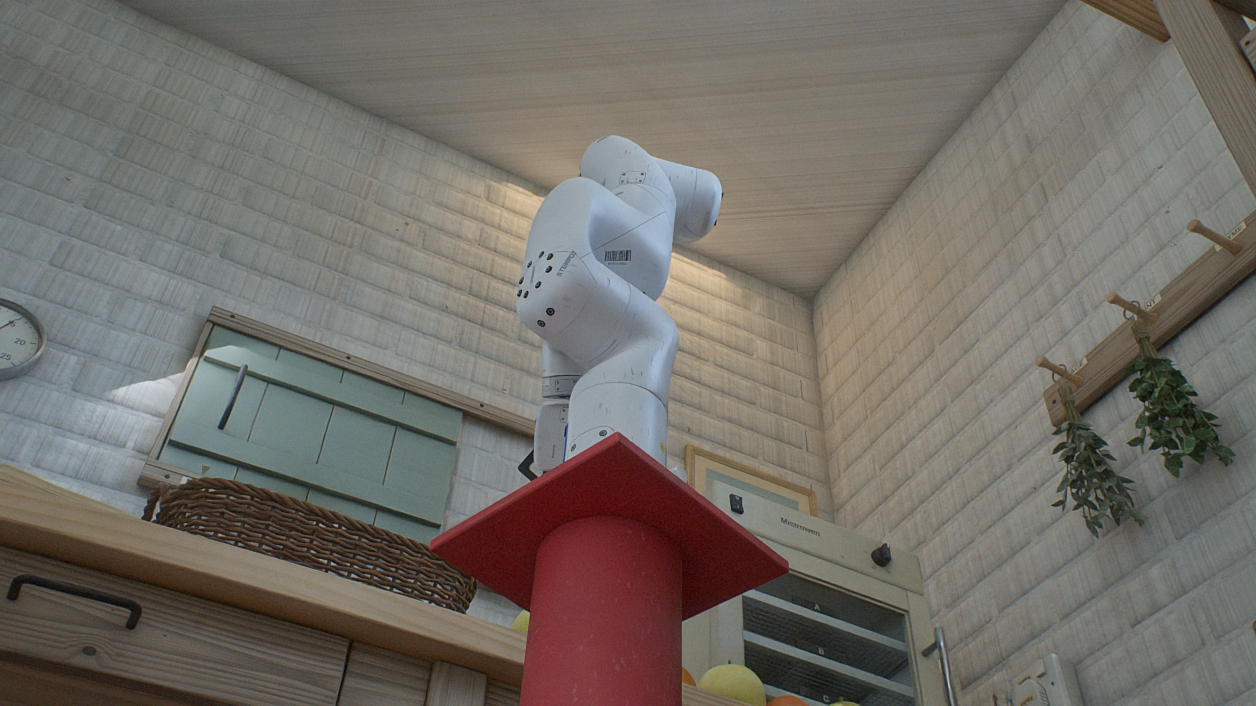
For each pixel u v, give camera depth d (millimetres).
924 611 1816
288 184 2406
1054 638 1827
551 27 2512
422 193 2576
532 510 1007
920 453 2313
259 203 2337
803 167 2725
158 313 2066
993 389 2181
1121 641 1715
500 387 2317
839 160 2709
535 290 1177
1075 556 1848
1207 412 1671
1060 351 2048
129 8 2523
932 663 1755
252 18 2532
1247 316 1720
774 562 1042
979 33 2489
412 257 2436
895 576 1836
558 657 923
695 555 1040
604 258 1262
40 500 1165
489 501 2132
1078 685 1750
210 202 2281
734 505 1762
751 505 1790
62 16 2419
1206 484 1674
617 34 2516
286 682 1193
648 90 2604
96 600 1128
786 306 2936
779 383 2724
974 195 2474
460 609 1377
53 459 1816
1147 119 2071
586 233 1207
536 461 1817
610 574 966
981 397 2201
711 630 1626
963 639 2013
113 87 2358
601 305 1183
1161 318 1830
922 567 2179
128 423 1907
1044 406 2033
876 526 2361
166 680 1145
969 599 2032
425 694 1258
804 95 2599
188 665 1162
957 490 2165
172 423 1945
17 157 2146
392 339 2272
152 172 2268
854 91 2588
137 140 2298
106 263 2084
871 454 2472
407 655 1276
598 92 2612
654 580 978
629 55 2548
